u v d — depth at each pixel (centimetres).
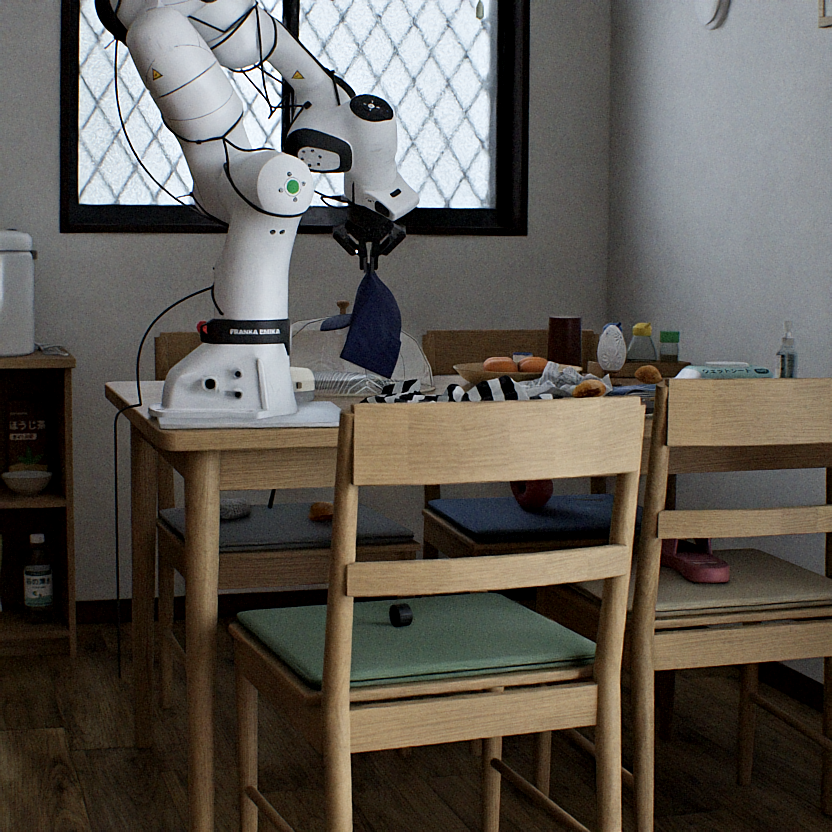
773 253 334.8
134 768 281.4
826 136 312.4
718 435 216.0
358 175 251.5
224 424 219.2
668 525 218.9
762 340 340.5
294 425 221.0
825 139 312.8
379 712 188.5
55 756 286.7
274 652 203.9
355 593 181.7
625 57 404.7
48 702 321.0
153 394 267.0
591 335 334.8
